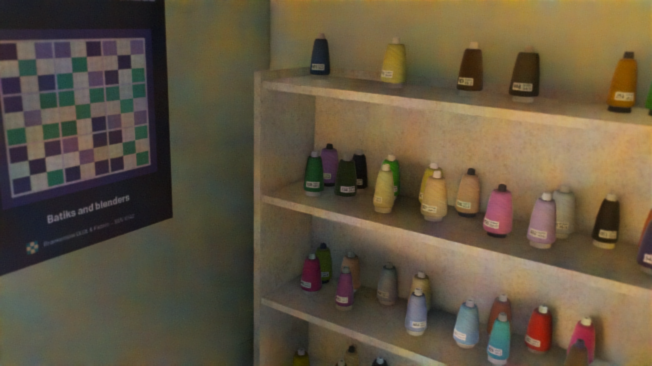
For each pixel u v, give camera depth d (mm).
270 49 1662
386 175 1352
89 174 1246
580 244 1223
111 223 1316
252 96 1637
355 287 1584
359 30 1496
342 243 1650
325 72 1447
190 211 1517
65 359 1280
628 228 1234
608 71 1204
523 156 1323
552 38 1249
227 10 1498
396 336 1387
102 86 1234
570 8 1218
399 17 1429
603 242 1202
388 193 1359
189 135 1466
